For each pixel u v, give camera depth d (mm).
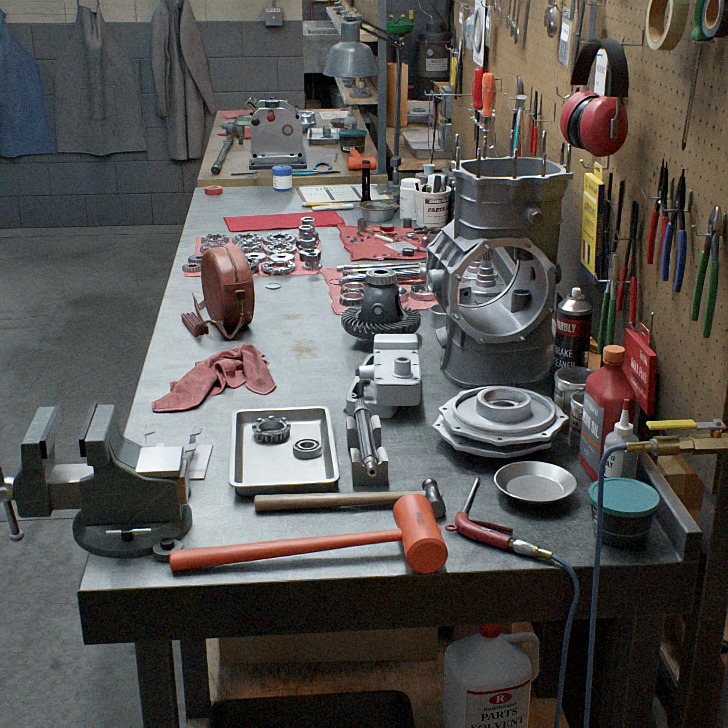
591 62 1798
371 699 2194
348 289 2640
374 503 1696
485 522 1627
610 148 1736
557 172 2063
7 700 2602
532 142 2470
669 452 1410
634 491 1608
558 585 1553
